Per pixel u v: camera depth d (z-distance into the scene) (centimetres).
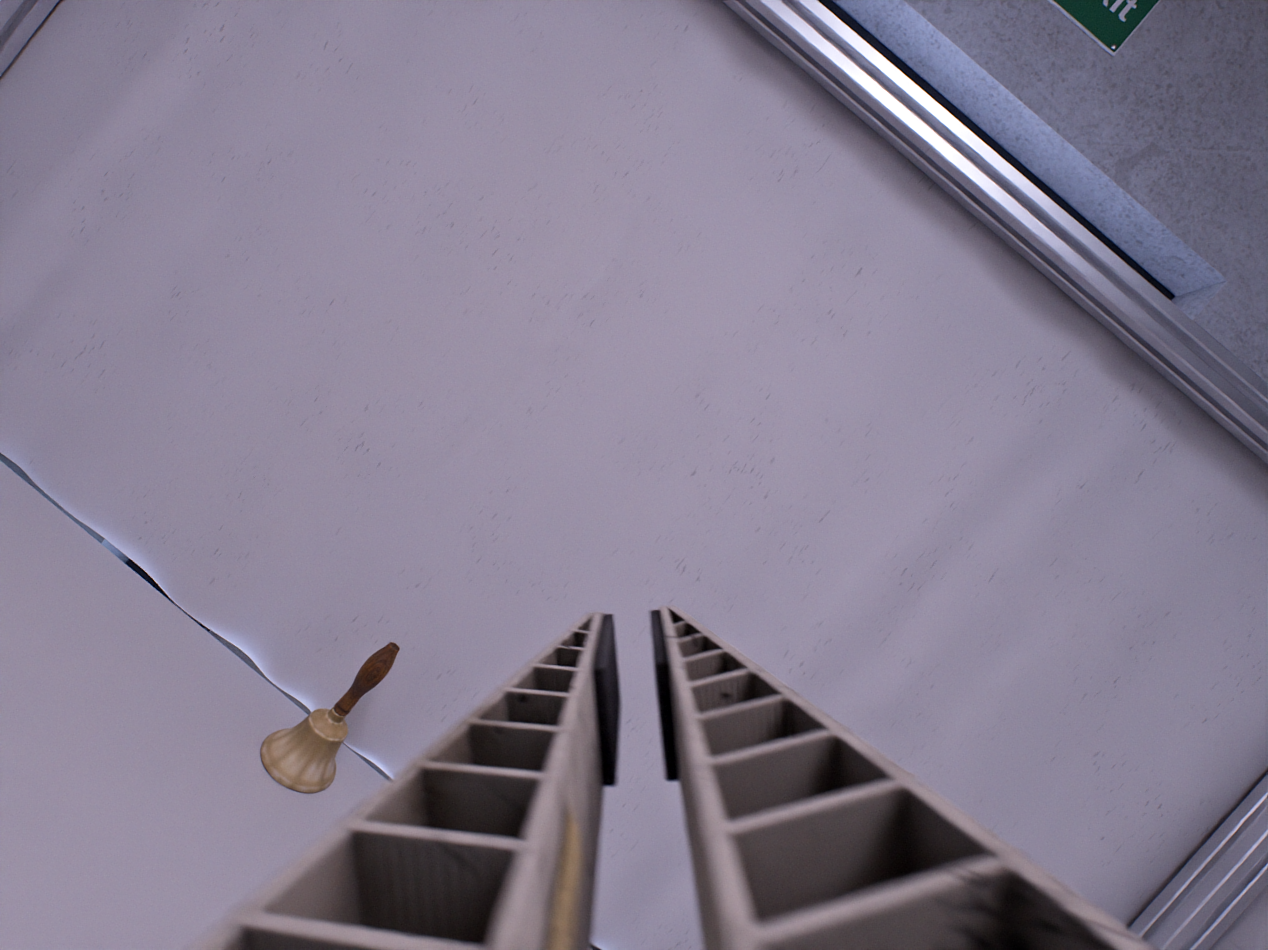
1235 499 70.3
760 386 70.6
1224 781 71.1
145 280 71.3
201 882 47.9
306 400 71.5
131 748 53.1
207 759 57.4
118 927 41.8
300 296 71.1
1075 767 71.8
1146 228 95.2
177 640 67.1
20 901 39.3
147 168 70.8
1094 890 71.5
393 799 5.1
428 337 70.5
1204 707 71.0
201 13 69.6
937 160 66.0
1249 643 70.8
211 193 70.8
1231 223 92.6
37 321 71.3
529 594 71.7
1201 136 92.2
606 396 70.7
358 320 71.3
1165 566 70.6
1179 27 91.6
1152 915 70.1
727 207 70.1
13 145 71.1
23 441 72.3
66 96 70.8
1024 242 67.6
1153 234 95.2
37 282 71.5
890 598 70.9
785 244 69.7
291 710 70.3
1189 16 91.6
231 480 72.0
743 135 69.5
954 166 65.1
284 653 71.9
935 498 70.4
